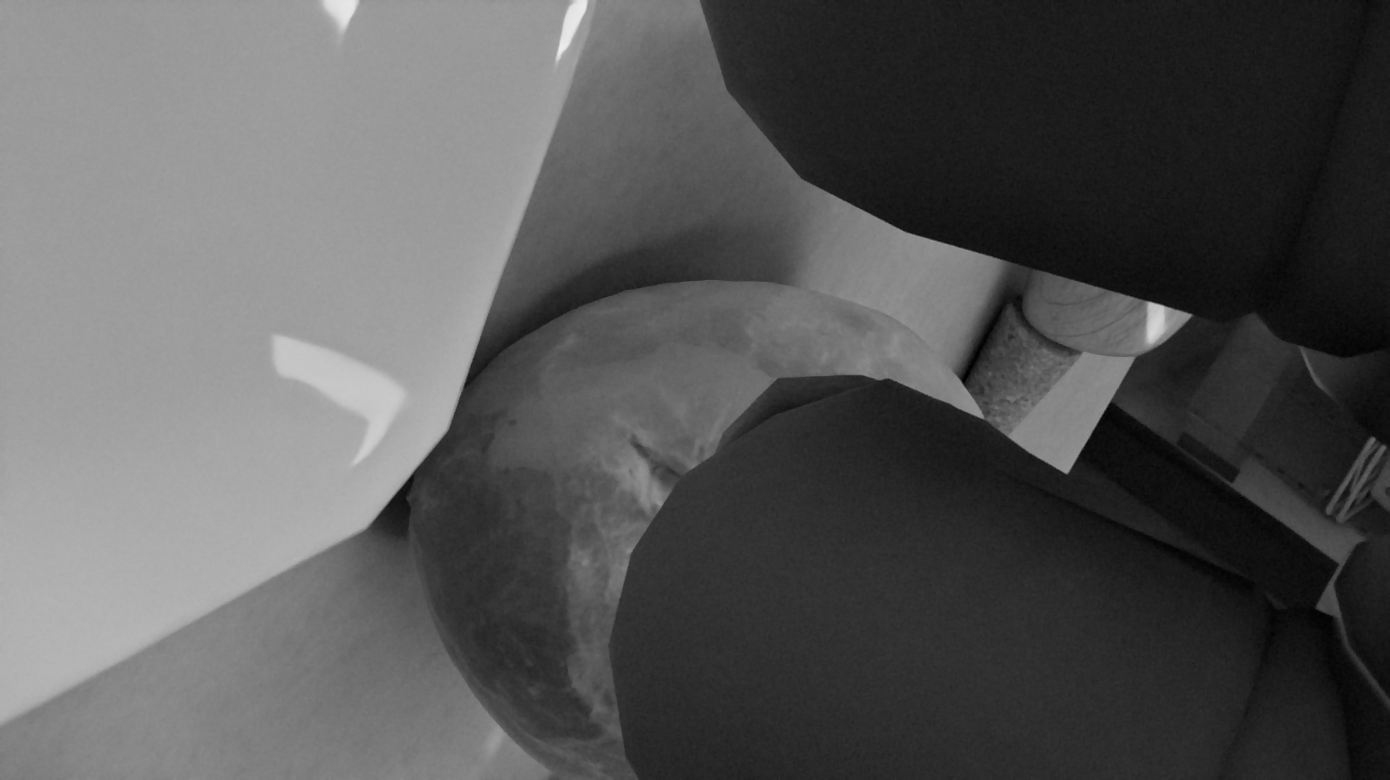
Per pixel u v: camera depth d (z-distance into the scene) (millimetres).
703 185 477
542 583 423
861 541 75
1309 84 69
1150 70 69
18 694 323
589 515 422
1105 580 75
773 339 444
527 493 422
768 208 508
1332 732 73
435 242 354
